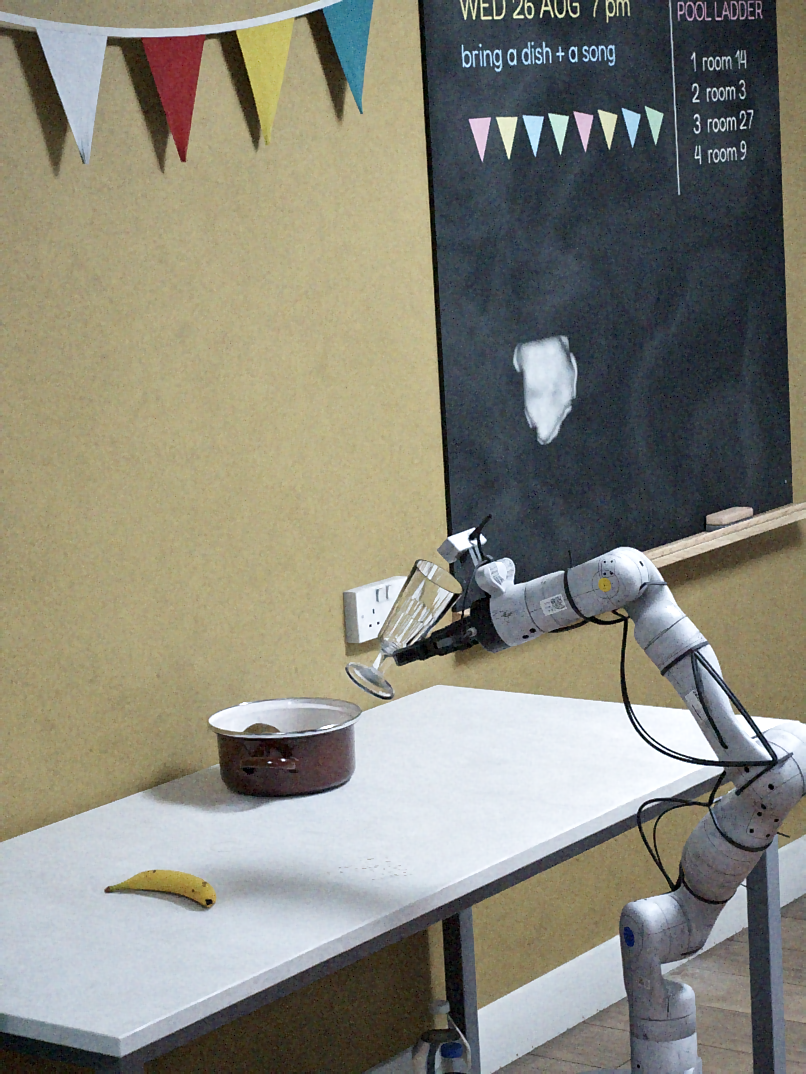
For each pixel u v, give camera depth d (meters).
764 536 5.635
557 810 3.822
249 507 4.267
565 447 4.980
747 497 5.546
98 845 3.778
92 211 3.942
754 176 5.502
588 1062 4.907
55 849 3.770
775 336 5.607
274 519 4.319
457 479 4.705
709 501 5.420
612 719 4.344
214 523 4.200
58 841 3.811
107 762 4.028
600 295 5.051
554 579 3.470
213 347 4.176
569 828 3.729
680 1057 3.715
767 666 5.674
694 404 5.353
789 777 3.359
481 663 4.813
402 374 4.578
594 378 5.049
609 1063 4.896
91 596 3.981
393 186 4.531
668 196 5.232
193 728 4.184
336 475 4.444
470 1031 4.685
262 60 4.192
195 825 3.853
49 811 3.932
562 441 4.971
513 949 4.944
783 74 5.601
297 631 4.381
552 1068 4.887
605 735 4.241
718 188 5.386
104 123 3.953
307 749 3.952
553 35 4.879
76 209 3.914
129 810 3.956
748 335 5.515
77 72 3.859
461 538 3.526
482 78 4.705
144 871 3.550
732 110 5.416
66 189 3.895
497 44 4.737
